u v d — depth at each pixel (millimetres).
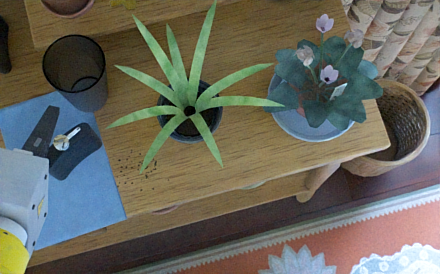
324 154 1091
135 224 1605
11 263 702
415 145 1715
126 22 1030
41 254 1589
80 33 1026
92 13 1034
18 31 1145
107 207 1070
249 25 1145
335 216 1822
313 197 1840
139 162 1089
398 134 1847
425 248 1800
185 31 1143
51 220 1066
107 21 1030
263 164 1088
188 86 996
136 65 1129
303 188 1623
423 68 1701
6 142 1096
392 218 1819
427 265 1789
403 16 1338
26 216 726
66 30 1027
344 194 1841
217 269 1790
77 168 1086
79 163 1087
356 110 986
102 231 1133
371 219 1819
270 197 1618
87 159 1089
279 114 1102
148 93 1118
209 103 973
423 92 1873
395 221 1817
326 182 1849
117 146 1096
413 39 1473
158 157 1092
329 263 1792
